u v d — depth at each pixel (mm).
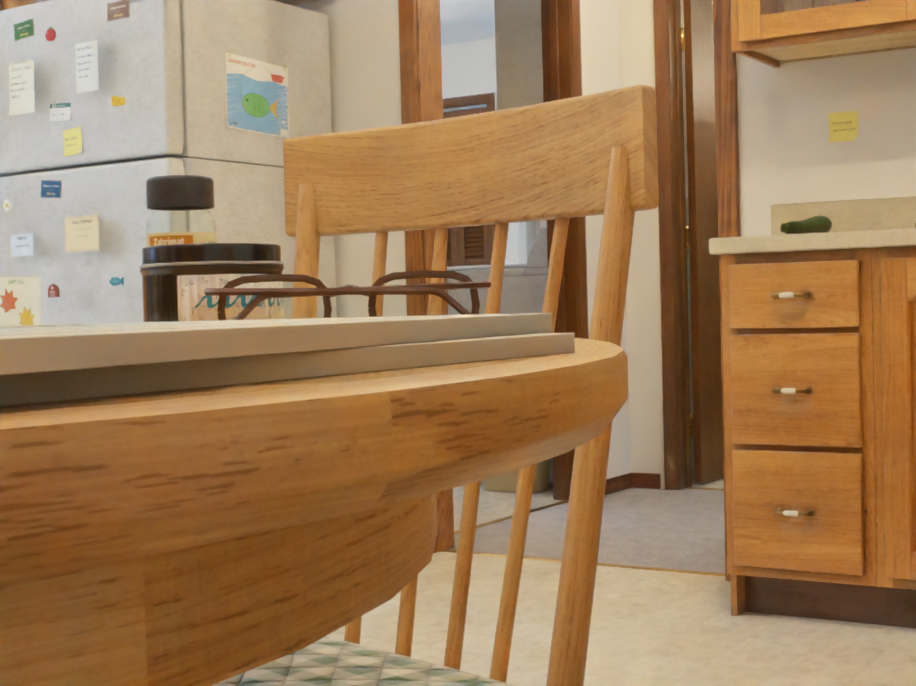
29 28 4021
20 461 232
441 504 4286
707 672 2802
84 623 336
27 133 4042
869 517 3089
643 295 5573
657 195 1097
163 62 3731
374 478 302
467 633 3197
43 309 4030
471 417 339
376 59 4292
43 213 4015
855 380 3075
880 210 3438
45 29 3985
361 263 4352
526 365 391
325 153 1343
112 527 246
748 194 3647
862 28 3162
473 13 7847
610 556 4116
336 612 437
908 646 2955
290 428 280
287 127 4150
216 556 378
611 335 1088
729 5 3640
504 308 5760
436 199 1266
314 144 1349
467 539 1194
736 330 3247
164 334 295
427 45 4243
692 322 5597
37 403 276
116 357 280
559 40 5250
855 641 3014
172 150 3745
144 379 302
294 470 281
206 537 268
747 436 3219
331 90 4393
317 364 355
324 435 289
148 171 3775
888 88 3435
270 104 4087
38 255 4033
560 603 1081
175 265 725
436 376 343
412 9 4194
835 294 3093
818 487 3130
